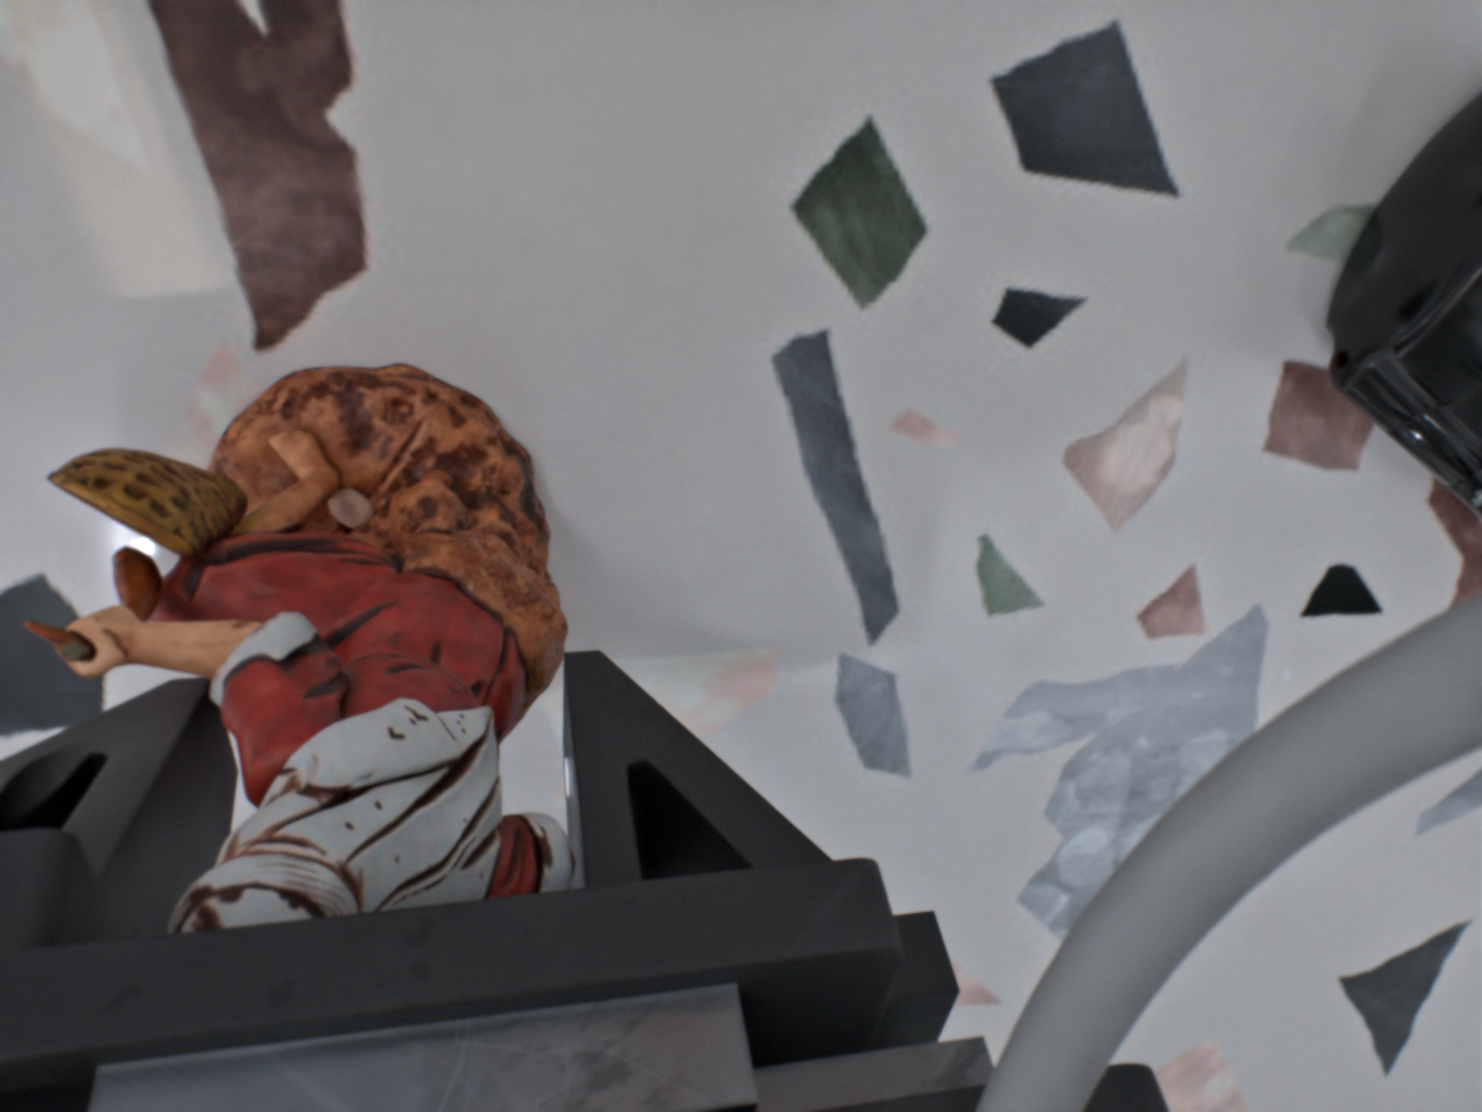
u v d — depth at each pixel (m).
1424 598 0.219
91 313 0.147
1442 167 0.174
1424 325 0.168
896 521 0.186
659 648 0.184
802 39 0.155
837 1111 0.076
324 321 0.154
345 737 0.098
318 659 0.109
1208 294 0.184
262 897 0.087
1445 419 0.181
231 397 0.155
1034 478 0.189
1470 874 0.252
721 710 0.192
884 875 0.213
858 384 0.175
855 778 0.203
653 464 0.173
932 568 0.191
